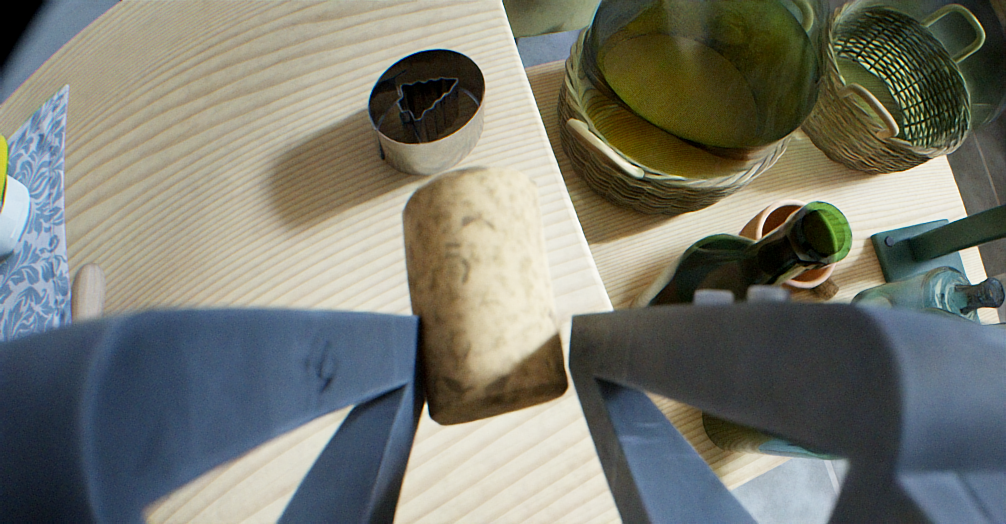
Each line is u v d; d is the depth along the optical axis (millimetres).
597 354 73
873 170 558
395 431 58
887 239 592
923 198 634
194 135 97
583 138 298
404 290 171
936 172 639
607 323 68
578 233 204
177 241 108
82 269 67
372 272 163
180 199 103
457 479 196
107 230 81
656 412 75
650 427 73
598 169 377
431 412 70
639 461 68
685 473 69
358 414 56
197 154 101
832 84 443
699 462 72
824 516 1232
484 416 80
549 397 80
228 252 125
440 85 141
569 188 428
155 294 107
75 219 66
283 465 156
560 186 195
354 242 156
